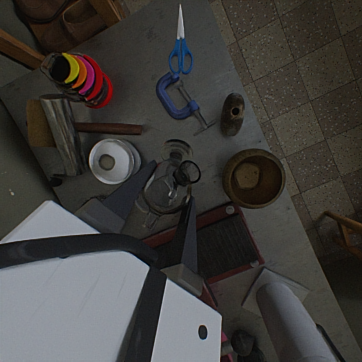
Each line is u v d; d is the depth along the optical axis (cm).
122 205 11.7
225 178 39.6
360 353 51.3
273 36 115.0
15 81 48.3
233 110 44.8
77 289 7.5
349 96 116.6
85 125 45.2
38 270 6.9
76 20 72.0
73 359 6.6
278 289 46.9
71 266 7.7
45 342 6.4
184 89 44.2
